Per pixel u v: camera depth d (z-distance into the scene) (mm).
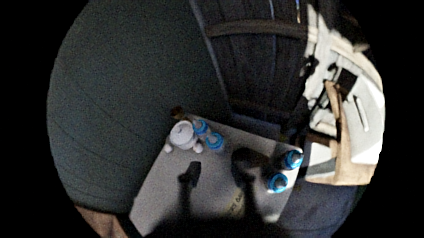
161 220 178
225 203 206
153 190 268
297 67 437
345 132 137
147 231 124
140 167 370
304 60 369
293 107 689
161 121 462
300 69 432
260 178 225
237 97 1018
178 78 487
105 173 183
